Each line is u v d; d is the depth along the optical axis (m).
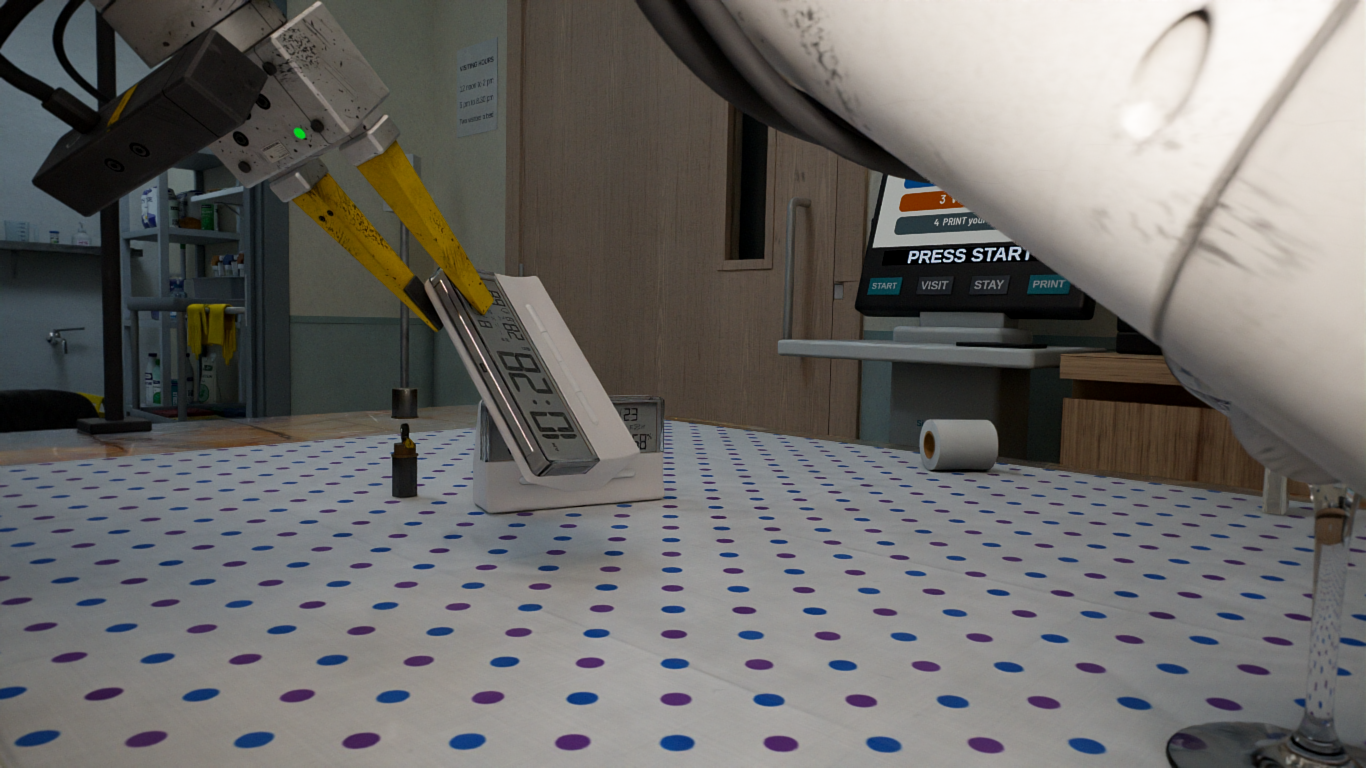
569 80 2.365
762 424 1.964
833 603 0.445
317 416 1.203
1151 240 0.087
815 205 1.849
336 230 0.489
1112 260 0.094
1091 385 1.125
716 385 2.052
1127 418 1.064
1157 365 1.030
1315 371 0.080
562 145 2.394
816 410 1.865
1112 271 0.096
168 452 0.871
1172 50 0.079
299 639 0.379
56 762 0.272
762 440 1.058
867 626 0.412
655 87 2.150
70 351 4.273
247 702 0.317
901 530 0.608
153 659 0.354
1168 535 0.612
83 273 4.291
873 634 0.402
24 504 0.625
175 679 0.335
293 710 0.312
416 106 2.770
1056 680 0.354
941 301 1.400
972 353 1.161
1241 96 0.074
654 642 0.386
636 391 2.233
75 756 0.276
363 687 0.332
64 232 4.225
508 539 0.558
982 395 1.312
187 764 0.273
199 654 0.360
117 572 0.469
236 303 2.944
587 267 2.343
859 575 0.496
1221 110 0.076
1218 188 0.081
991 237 1.374
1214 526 0.644
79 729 0.294
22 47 4.063
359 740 0.291
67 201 0.404
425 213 0.472
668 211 2.136
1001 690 0.343
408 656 0.363
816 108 0.134
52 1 4.133
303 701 0.319
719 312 2.038
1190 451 1.019
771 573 0.496
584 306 2.357
